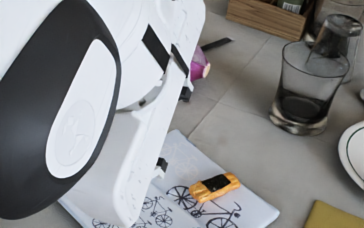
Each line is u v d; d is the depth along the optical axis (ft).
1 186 0.916
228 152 2.633
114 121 1.460
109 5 1.102
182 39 1.654
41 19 0.948
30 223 2.161
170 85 1.635
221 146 2.659
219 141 2.685
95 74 1.013
